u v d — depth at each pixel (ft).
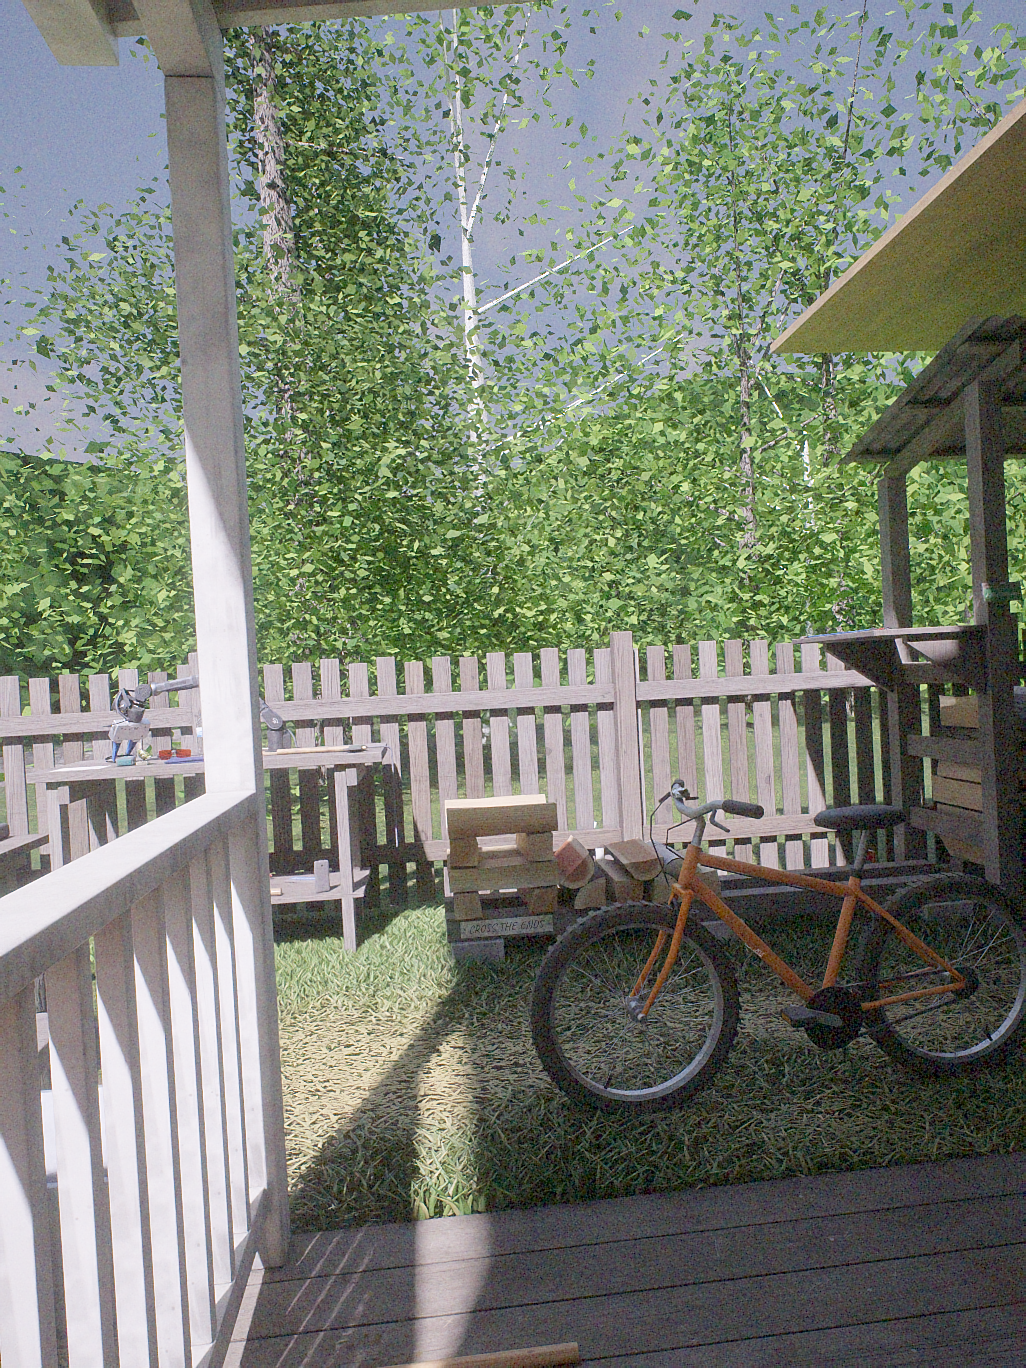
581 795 13.881
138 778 13.202
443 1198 5.974
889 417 12.579
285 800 13.422
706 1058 7.148
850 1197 5.875
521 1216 5.861
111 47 5.456
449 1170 6.244
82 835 13.130
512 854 11.882
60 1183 2.848
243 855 5.410
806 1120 6.879
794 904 11.386
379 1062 8.384
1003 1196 5.798
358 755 11.454
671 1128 6.857
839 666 14.285
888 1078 7.447
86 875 3.033
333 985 10.290
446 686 13.649
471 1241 5.628
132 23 5.482
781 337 13.711
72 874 3.064
